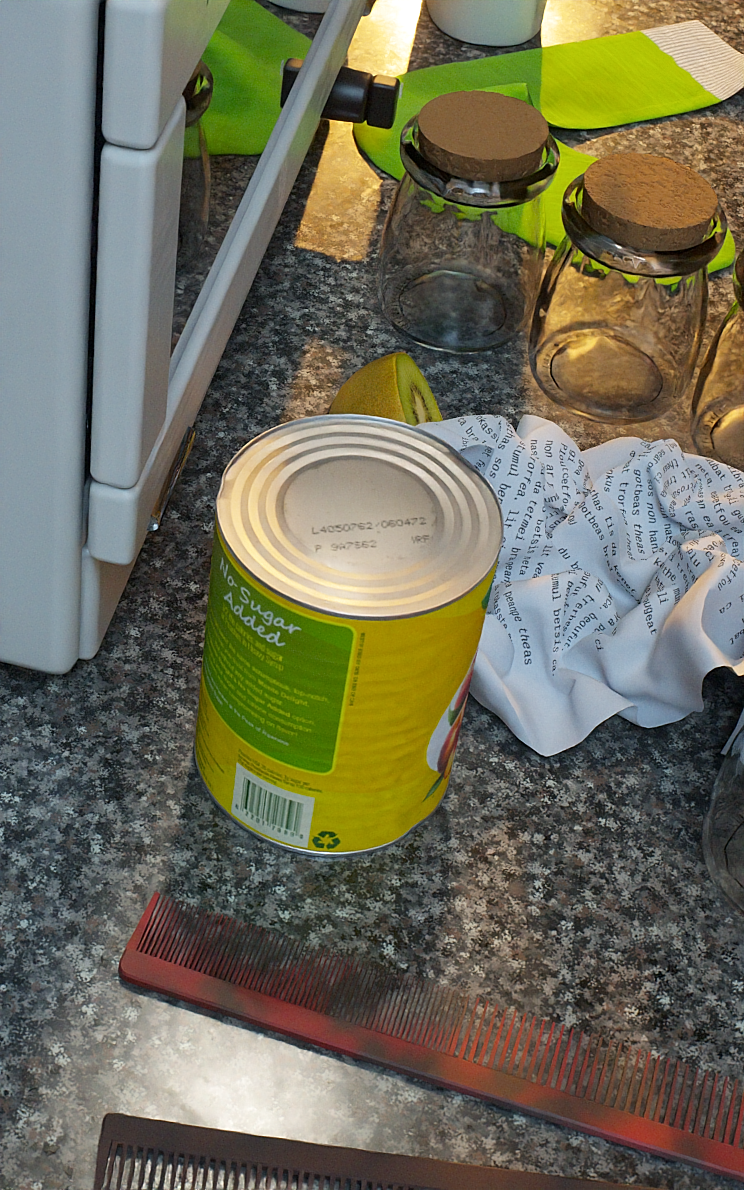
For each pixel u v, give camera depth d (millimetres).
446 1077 522
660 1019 541
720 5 957
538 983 549
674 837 588
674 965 554
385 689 534
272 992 541
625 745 614
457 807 595
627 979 551
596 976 551
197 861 577
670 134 870
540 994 546
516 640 634
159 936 558
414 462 560
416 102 875
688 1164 507
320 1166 502
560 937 561
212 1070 526
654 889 574
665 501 656
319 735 547
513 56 910
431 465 559
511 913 567
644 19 944
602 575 663
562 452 677
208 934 556
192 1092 521
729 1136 514
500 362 750
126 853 579
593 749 613
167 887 570
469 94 734
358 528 539
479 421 661
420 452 563
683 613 590
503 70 900
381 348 754
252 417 723
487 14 906
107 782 598
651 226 674
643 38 926
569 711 616
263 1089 522
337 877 574
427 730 554
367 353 752
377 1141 512
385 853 581
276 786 566
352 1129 514
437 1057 527
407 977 550
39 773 599
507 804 596
